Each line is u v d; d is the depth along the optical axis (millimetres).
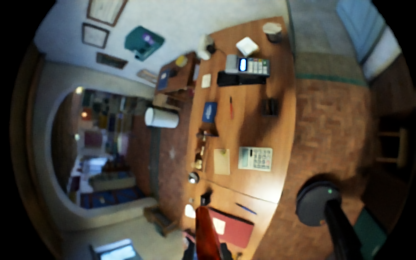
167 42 933
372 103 513
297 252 817
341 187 729
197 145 720
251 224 479
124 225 1738
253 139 536
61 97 861
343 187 712
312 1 723
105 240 1056
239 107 587
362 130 628
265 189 480
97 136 5157
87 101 4340
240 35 594
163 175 2535
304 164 1052
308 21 898
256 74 455
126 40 774
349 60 652
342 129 803
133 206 2213
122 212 1863
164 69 1392
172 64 1286
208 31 780
